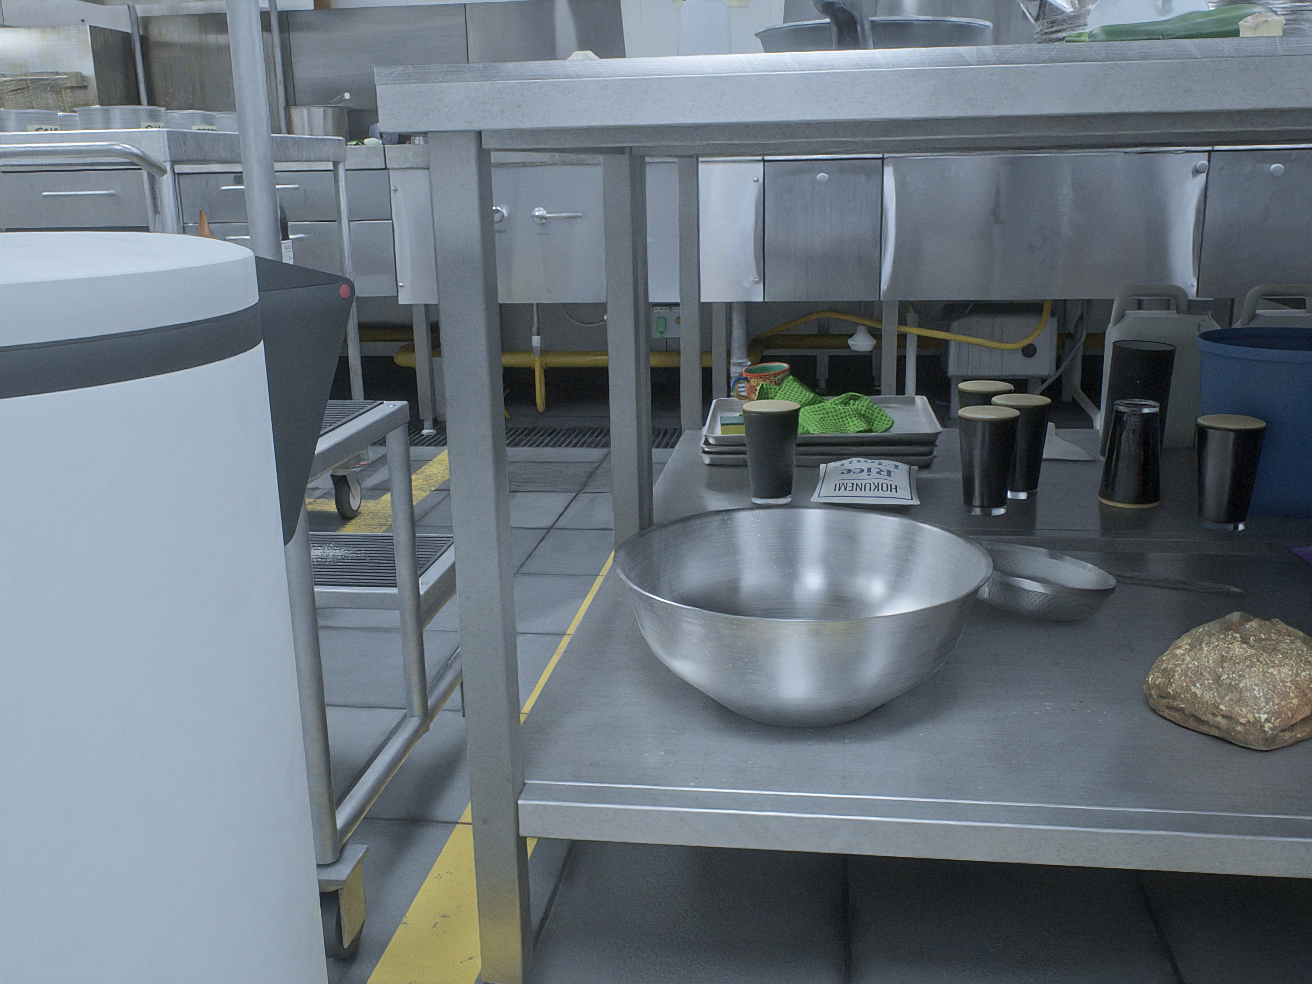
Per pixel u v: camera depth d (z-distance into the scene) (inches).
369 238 133.00
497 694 39.73
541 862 53.22
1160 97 31.79
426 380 138.69
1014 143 59.95
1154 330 85.96
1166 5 42.20
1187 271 122.74
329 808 44.65
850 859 52.93
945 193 123.95
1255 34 38.14
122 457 22.72
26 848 22.67
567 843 54.67
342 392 168.86
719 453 85.45
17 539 21.59
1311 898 49.45
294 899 28.63
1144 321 86.29
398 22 158.70
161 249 24.26
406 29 158.79
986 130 33.77
